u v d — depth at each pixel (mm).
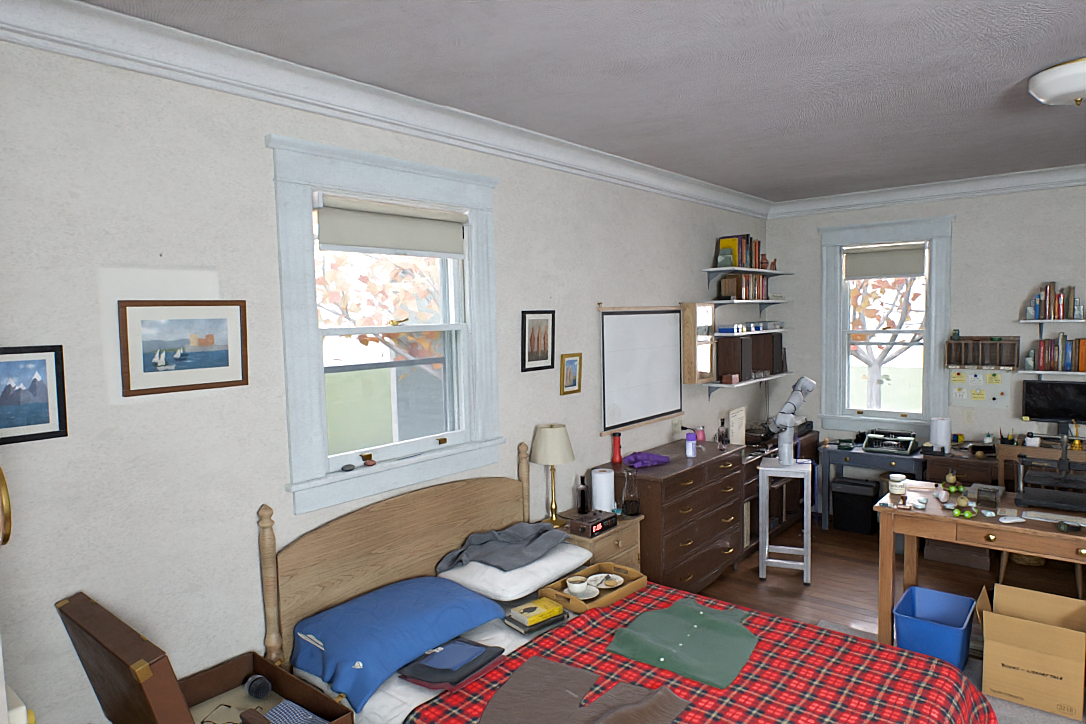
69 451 2008
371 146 2798
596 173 3979
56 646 1995
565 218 3804
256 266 2435
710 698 2080
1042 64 2598
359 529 2722
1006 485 4950
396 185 2876
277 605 2456
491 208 3320
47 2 1862
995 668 3032
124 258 2106
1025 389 4697
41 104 1930
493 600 2856
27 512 1932
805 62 2525
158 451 2199
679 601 2709
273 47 2264
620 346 4241
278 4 1956
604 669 2266
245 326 2383
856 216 5533
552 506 3586
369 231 2815
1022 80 2781
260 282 2448
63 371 1968
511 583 2785
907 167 4488
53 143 1955
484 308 3309
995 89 2891
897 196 5300
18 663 1925
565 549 3130
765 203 5760
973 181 4935
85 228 2023
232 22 2065
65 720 2017
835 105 3072
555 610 2614
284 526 2547
